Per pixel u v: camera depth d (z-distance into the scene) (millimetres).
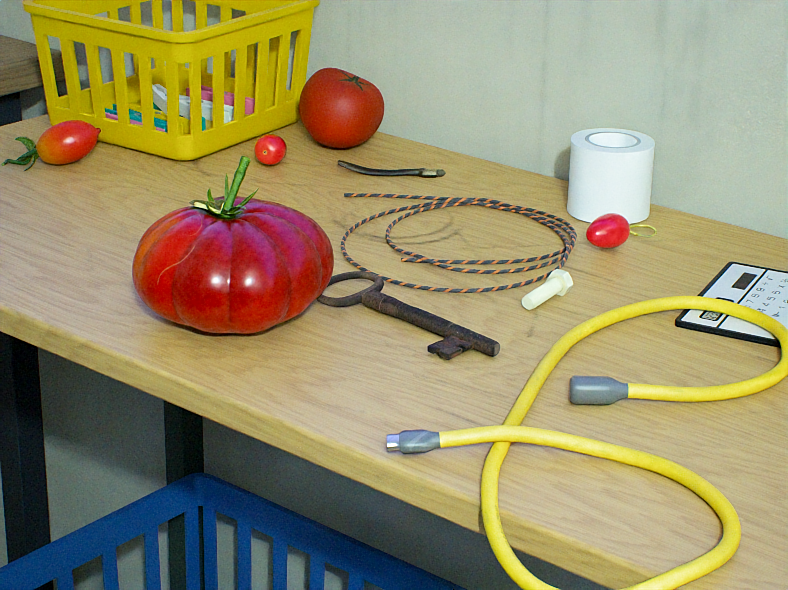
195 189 1212
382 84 1350
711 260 1102
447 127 1320
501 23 1259
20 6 1611
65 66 1293
